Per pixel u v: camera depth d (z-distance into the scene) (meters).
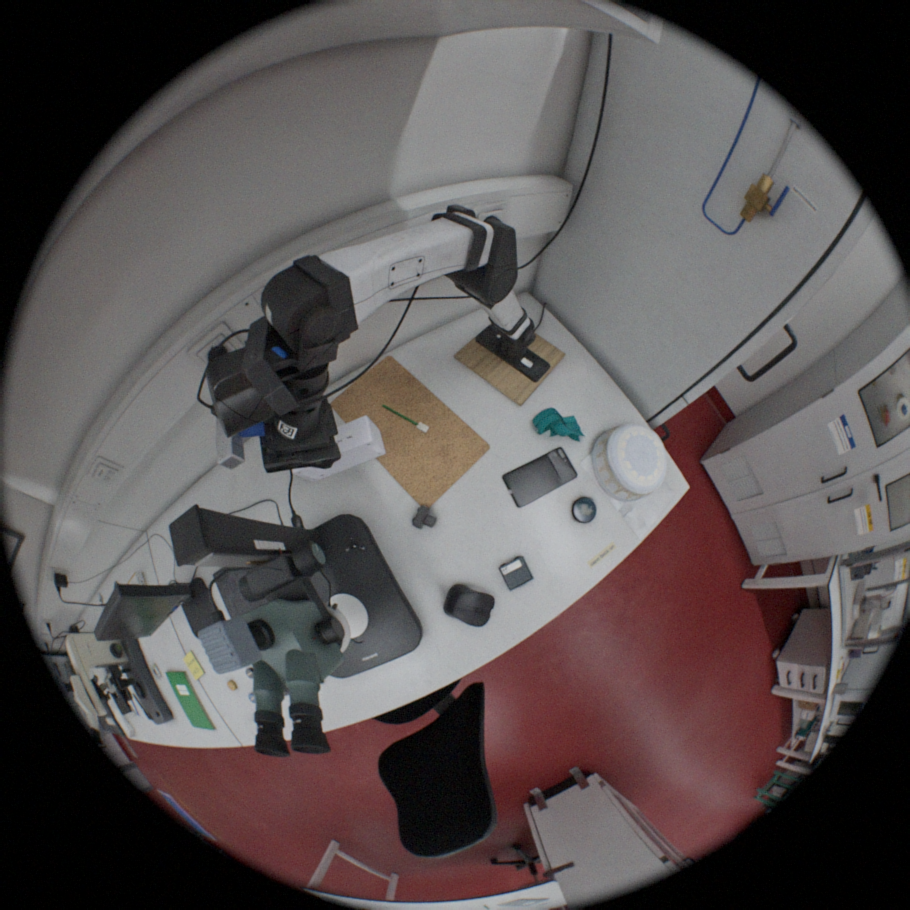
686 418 1.544
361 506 0.594
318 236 0.322
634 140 0.252
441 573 0.556
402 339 0.718
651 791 0.654
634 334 0.593
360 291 0.206
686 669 1.031
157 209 0.118
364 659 0.460
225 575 0.513
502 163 0.378
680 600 1.183
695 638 1.096
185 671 0.388
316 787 0.706
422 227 0.237
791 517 0.846
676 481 0.630
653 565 1.254
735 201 0.194
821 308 0.527
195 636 0.433
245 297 0.303
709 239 0.290
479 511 0.599
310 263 0.189
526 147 0.353
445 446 0.640
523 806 0.734
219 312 0.288
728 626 1.097
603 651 1.112
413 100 0.199
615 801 0.477
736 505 1.241
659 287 0.455
